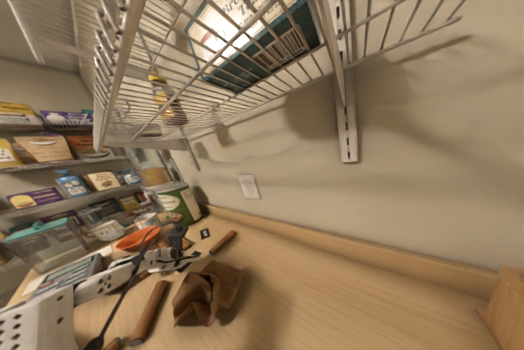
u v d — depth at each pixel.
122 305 0.283
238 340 0.201
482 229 0.183
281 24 0.106
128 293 0.308
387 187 0.224
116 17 0.077
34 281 0.396
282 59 0.150
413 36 0.141
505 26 0.125
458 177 0.176
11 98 0.886
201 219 0.624
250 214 0.482
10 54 0.856
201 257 0.383
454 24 0.138
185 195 0.568
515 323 0.140
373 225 0.261
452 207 0.191
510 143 0.146
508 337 0.147
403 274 0.251
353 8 0.171
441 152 0.176
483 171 0.163
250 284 0.283
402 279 0.246
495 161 0.156
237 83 0.185
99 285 0.133
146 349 0.208
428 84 0.161
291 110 0.263
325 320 0.207
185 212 0.565
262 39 0.118
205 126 0.437
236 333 0.209
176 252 0.300
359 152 0.227
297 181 0.320
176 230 0.330
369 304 0.218
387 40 0.165
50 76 1.004
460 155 0.168
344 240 0.294
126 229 0.650
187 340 0.211
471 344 0.164
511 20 0.122
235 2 0.115
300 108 0.253
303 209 0.343
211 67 0.154
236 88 0.199
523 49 0.124
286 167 0.322
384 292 0.230
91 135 1.147
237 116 0.345
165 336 0.220
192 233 0.517
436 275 0.221
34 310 0.099
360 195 0.253
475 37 0.134
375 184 0.232
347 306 0.220
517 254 0.174
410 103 0.175
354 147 0.219
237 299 0.258
